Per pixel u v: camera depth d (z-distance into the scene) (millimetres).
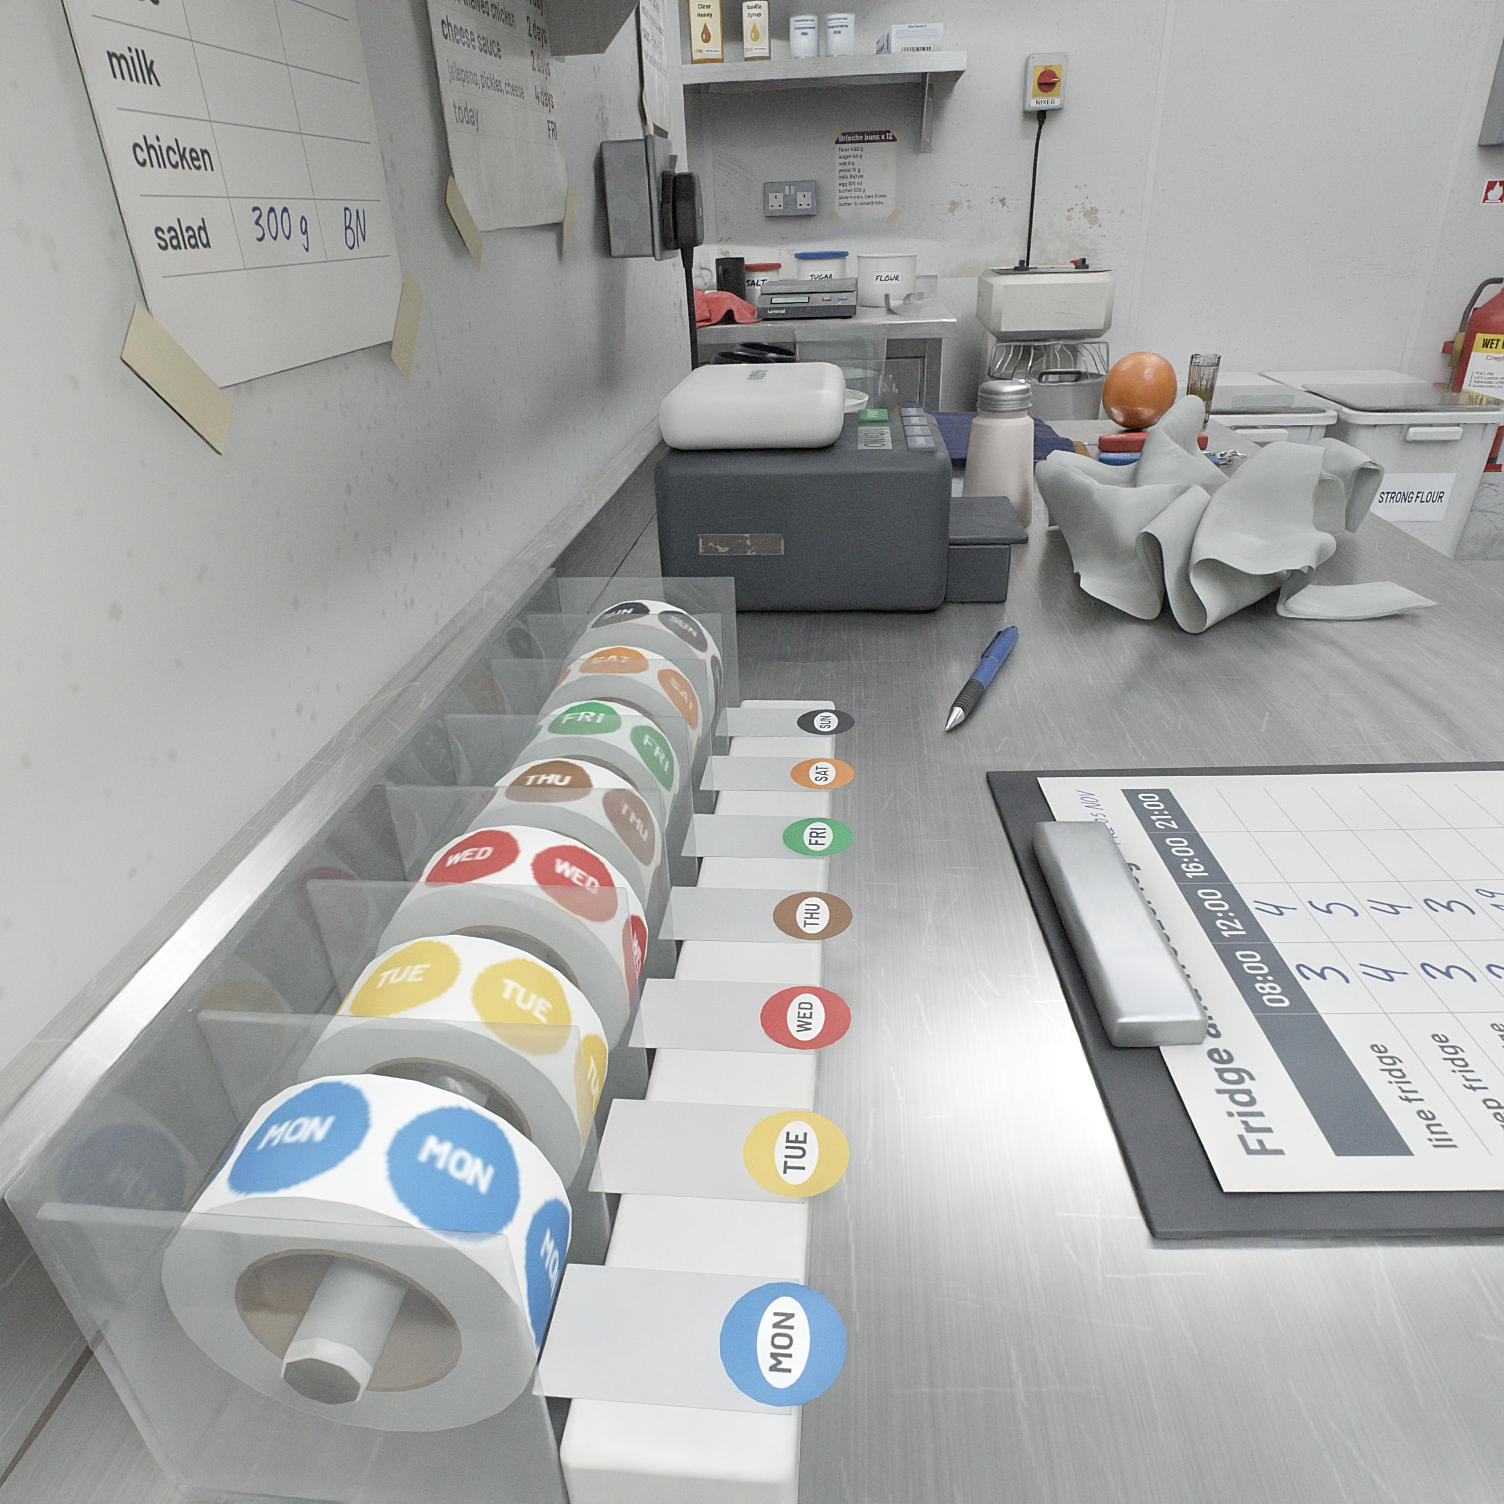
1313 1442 203
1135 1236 246
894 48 2433
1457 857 375
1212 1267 238
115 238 265
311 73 349
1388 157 2678
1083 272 2482
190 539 297
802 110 2756
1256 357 2938
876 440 617
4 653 232
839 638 601
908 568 614
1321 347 2909
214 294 298
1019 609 633
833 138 2779
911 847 401
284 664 348
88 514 257
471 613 485
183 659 295
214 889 287
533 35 585
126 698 272
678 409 589
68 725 251
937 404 2443
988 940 349
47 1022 246
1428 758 449
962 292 2931
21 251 234
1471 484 2419
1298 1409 209
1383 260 2791
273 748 342
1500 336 2695
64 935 251
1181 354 2953
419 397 452
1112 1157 267
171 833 291
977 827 412
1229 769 441
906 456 588
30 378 238
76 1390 221
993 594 642
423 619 460
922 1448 205
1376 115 2637
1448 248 2762
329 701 378
